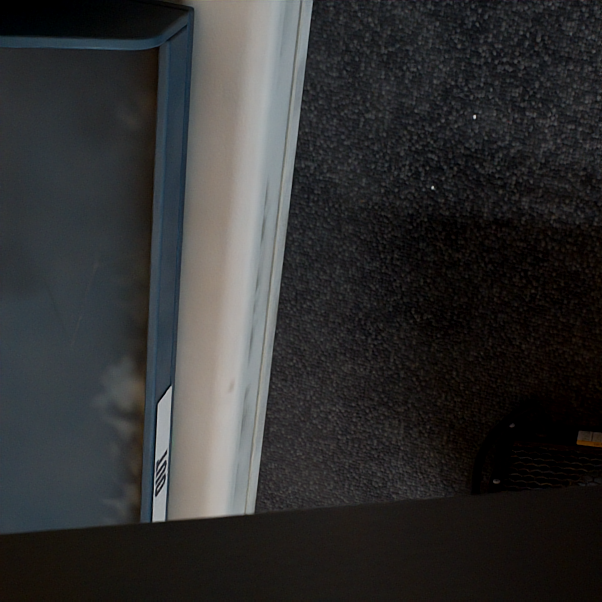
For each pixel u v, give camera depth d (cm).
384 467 127.1
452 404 121.8
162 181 31.2
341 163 114.1
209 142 32.7
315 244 118.3
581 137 107.1
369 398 124.1
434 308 117.8
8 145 33.4
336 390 124.7
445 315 117.9
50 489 38.2
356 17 107.9
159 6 30.4
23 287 35.2
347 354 122.6
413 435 124.5
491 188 111.2
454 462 124.6
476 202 112.2
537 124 107.6
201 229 33.8
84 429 36.9
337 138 113.1
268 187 34.0
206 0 31.0
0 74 32.5
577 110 106.2
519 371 118.3
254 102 32.0
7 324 36.0
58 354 35.9
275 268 37.0
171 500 38.2
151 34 28.8
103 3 30.3
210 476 37.5
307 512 5.2
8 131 33.2
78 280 34.6
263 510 133.7
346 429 126.4
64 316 35.3
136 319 34.7
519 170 109.8
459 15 105.4
